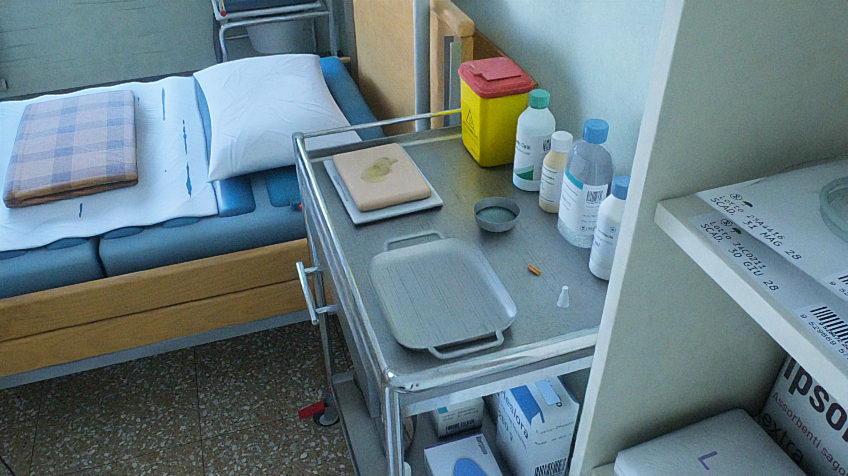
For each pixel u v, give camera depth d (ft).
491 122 3.698
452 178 3.815
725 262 1.443
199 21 10.357
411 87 5.637
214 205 4.992
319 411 5.316
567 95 4.173
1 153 5.662
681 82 1.446
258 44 9.483
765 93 1.541
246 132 5.239
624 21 3.441
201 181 5.280
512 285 3.080
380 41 6.353
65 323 4.612
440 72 4.823
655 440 2.167
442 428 4.671
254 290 4.966
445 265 3.181
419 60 4.775
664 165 1.574
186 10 10.205
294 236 5.050
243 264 4.789
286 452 5.296
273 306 5.096
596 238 3.022
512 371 2.659
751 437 2.156
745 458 2.094
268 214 4.942
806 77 1.552
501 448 4.539
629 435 2.256
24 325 4.520
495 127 3.727
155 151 5.651
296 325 6.428
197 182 5.262
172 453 5.302
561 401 3.919
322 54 10.885
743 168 1.665
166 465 5.214
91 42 10.044
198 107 6.368
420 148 4.092
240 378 5.912
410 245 3.330
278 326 5.781
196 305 4.870
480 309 2.938
